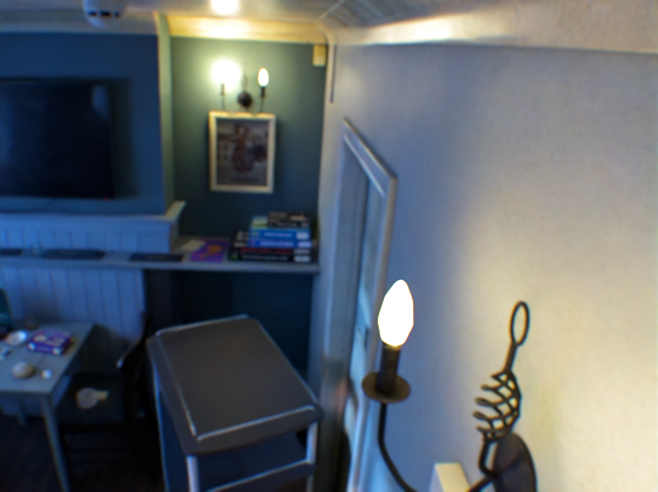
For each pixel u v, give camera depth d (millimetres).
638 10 327
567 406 432
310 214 3242
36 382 2368
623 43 353
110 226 2834
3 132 2543
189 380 2051
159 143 2717
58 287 2839
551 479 448
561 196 457
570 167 443
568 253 443
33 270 2788
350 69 1923
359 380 2078
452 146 761
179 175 3074
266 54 2849
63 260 2744
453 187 753
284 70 2892
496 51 605
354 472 1426
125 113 2640
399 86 1114
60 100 2512
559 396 446
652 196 337
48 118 2540
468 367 668
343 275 2176
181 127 2965
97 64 2531
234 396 1980
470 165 687
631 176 360
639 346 344
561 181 458
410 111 1014
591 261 408
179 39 2776
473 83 680
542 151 493
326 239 2631
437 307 809
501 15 552
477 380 636
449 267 760
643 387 337
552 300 467
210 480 1913
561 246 455
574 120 437
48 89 2485
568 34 424
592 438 392
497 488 510
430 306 846
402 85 1086
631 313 355
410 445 927
